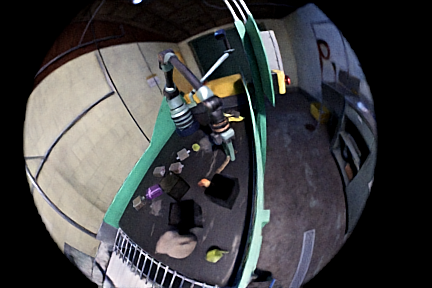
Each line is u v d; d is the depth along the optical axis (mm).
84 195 632
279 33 1459
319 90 1253
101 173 914
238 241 208
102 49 761
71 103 565
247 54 381
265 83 370
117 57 1048
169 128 862
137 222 346
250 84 829
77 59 452
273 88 311
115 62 1041
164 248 154
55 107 353
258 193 235
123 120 1276
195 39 2449
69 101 534
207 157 521
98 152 920
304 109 1736
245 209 278
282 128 1662
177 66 328
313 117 1449
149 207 400
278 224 703
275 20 1193
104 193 885
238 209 288
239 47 2391
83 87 682
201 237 252
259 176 270
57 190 301
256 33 204
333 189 511
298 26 729
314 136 1183
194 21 1794
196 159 539
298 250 340
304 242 366
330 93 630
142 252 241
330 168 703
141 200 415
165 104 836
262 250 566
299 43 1156
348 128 453
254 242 146
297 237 468
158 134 751
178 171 500
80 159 689
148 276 144
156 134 734
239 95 884
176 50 2507
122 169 1196
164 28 1808
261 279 276
